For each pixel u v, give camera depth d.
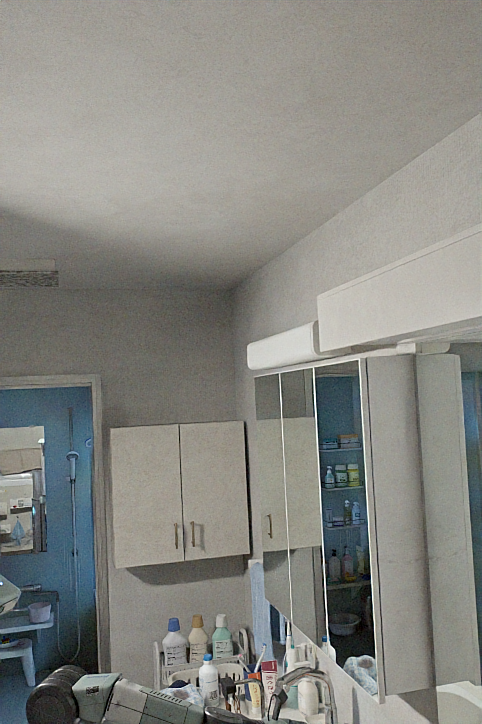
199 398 3.139
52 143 1.356
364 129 1.360
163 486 2.864
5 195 1.667
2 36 0.962
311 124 1.322
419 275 1.073
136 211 1.857
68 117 1.239
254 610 2.663
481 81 1.173
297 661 2.200
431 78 1.153
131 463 2.834
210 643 3.074
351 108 1.258
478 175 1.317
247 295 2.939
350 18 0.958
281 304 2.497
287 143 1.415
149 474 2.851
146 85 1.129
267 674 2.200
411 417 1.567
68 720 1.167
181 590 3.054
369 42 1.025
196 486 2.904
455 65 1.111
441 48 1.053
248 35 0.990
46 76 1.083
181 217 1.938
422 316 1.068
